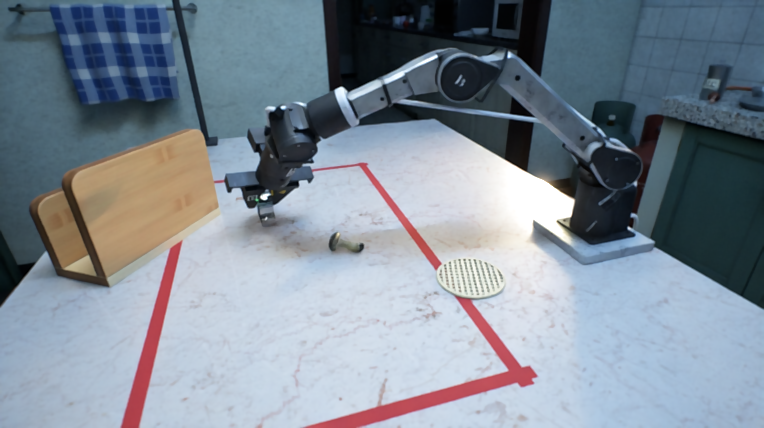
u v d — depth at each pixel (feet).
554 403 1.415
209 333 1.736
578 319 1.785
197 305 1.900
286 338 1.704
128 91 5.469
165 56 5.388
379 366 1.566
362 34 18.254
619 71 8.196
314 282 2.044
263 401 1.436
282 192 2.517
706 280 2.023
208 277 2.094
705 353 1.609
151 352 1.646
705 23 6.717
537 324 1.760
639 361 1.575
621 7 7.613
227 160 3.674
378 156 3.722
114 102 5.389
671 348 1.633
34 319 1.833
